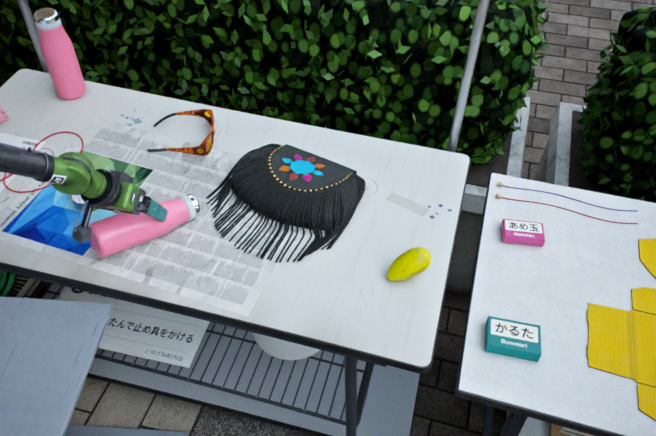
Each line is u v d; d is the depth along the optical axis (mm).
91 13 1882
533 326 1245
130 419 1888
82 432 1849
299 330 1215
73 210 1420
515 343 1219
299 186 1414
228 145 1573
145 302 1275
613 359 1227
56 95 1697
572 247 1414
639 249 1409
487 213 1481
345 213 1382
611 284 1348
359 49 1702
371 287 1285
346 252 1345
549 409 1160
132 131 1603
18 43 2048
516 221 1435
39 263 1321
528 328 1242
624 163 1738
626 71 1631
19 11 1956
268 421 1810
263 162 1459
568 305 1311
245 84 1892
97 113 1650
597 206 1496
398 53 1691
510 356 1228
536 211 1486
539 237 1403
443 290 1282
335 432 1780
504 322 1250
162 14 1810
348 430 1524
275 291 1276
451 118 1794
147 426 1875
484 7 1321
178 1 1772
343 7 1649
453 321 2120
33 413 1164
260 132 1608
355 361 1322
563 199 1513
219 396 1849
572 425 1151
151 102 1684
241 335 1984
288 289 1279
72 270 1310
